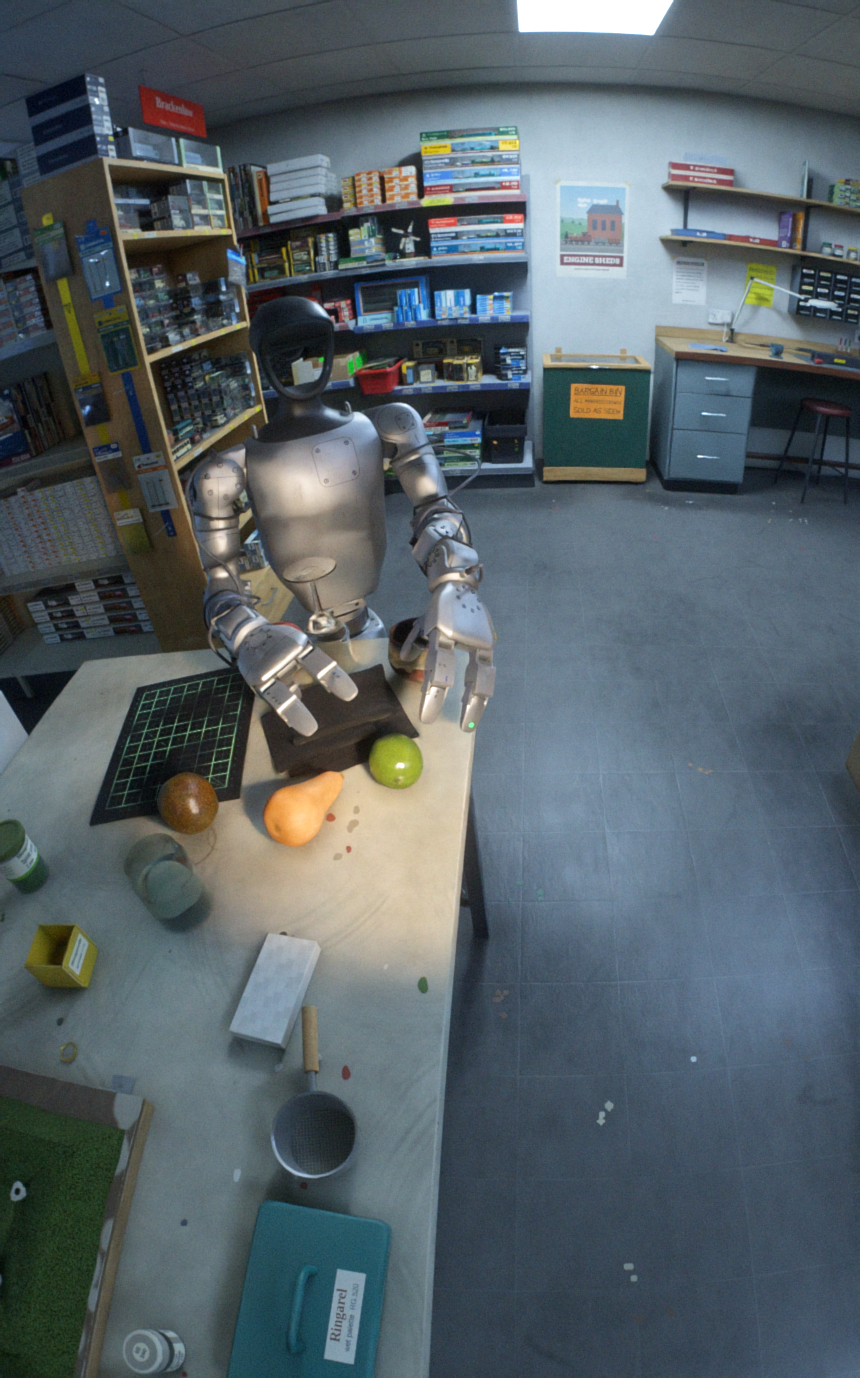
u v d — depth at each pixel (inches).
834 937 57.86
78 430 70.82
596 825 68.97
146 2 35.52
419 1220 16.68
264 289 117.88
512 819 69.81
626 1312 35.95
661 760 75.82
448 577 28.52
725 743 77.75
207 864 26.59
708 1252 38.75
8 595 88.04
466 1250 39.60
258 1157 17.84
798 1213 40.13
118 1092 18.27
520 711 82.63
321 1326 13.43
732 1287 36.63
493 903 62.21
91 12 33.57
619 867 64.96
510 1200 42.42
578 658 90.75
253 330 26.69
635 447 135.14
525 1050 51.46
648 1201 41.98
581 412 129.46
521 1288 37.52
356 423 32.88
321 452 32.03
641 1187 42.81
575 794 72.23
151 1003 21.66
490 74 83.07
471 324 130.20
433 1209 17.09
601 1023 53.06
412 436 34.28
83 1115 17.36
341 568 37.16
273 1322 13.37
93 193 39.46
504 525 124.90
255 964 22.46
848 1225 38.87
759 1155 43.87
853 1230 38.52
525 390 142.50
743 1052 50.38
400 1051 20.81
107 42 41.49
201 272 68.54
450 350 132.08
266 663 26.59
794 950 57.18
